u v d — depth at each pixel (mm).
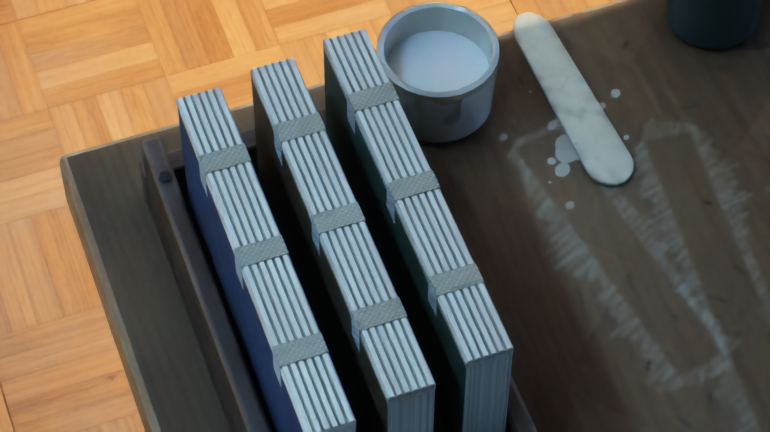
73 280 2086
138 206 1254
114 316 1212
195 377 1187
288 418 1043
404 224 1071
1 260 2098
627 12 1346
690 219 1255
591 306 1218
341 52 1132
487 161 1277
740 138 1290
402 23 1280
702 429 1173
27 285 2082
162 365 1191
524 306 1218
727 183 1270
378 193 1111
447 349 1057
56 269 2093
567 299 1221
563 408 1179
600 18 1343
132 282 1223
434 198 1078
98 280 1234
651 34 1336
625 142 1287
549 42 1325
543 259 1237
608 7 1348
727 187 1268
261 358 1076
